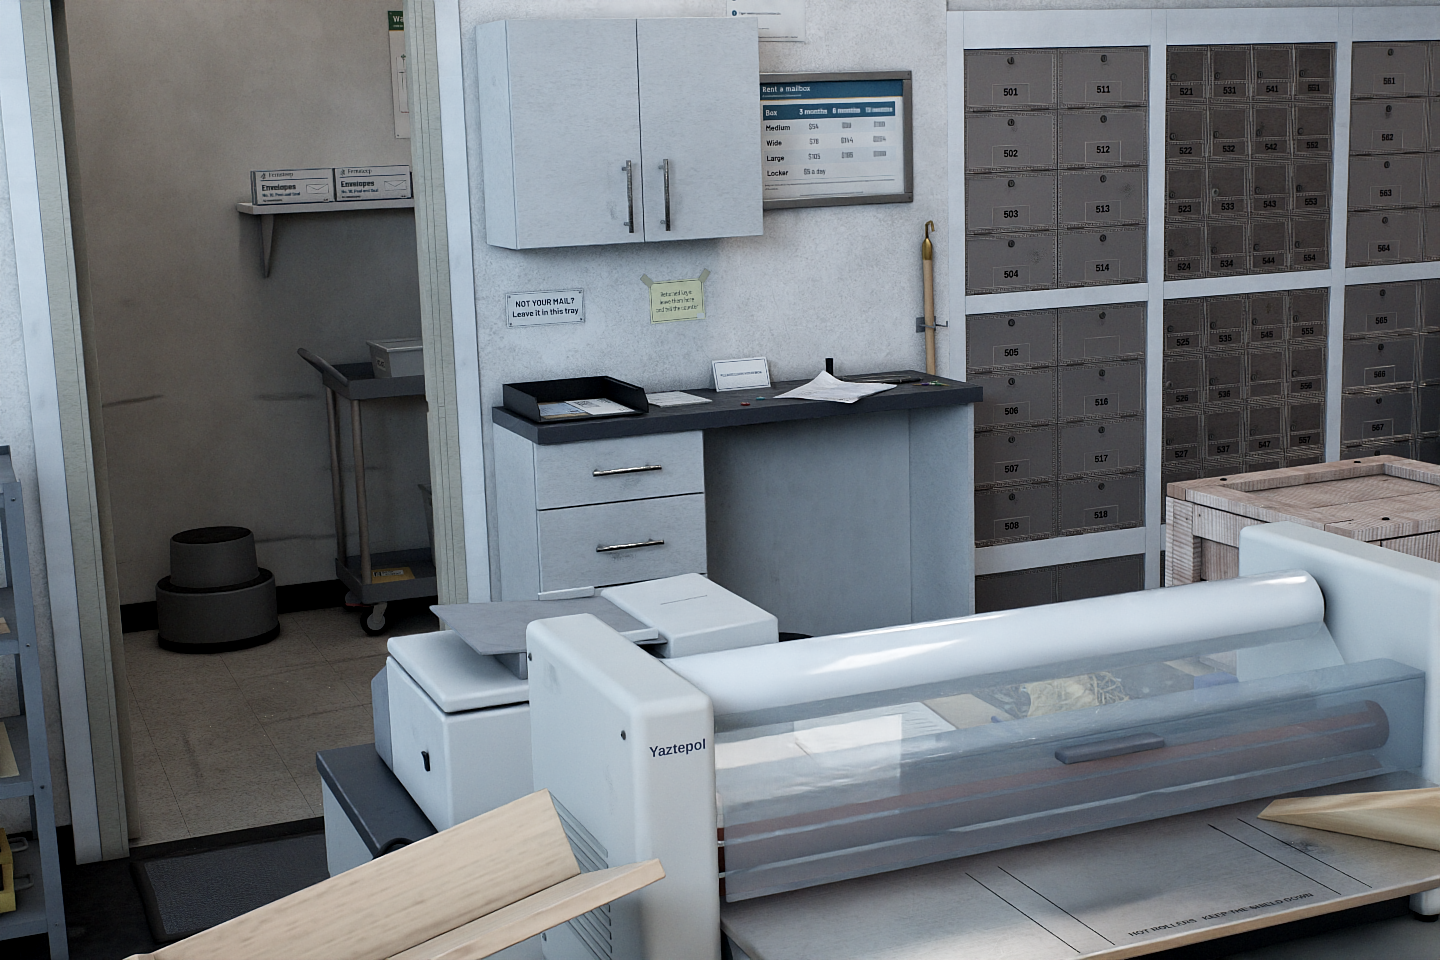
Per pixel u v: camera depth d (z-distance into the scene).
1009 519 5.395
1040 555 5.444
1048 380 5.371
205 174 6.487
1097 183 5.329
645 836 1.509
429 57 4.551
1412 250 5.788
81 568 4.434
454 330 4.683
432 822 2.091
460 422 4.726
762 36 4.872
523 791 2.041
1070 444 5.433
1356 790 1.792
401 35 6.660
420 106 4.562
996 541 5.389
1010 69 5.169
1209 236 5.498
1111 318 5.418
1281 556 1.983
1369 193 5.692
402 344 6.700
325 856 4.529
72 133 4.362
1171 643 1.839
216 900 4.291
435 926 1.520
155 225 6.452
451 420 4.714
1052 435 5.404
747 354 4.999
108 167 6.366
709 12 4.809
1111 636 1.811
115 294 6.439
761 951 1.488
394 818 2.135
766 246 4.970
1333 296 5.692
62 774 4.502
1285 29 5.475
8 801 4.465
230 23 6.440
